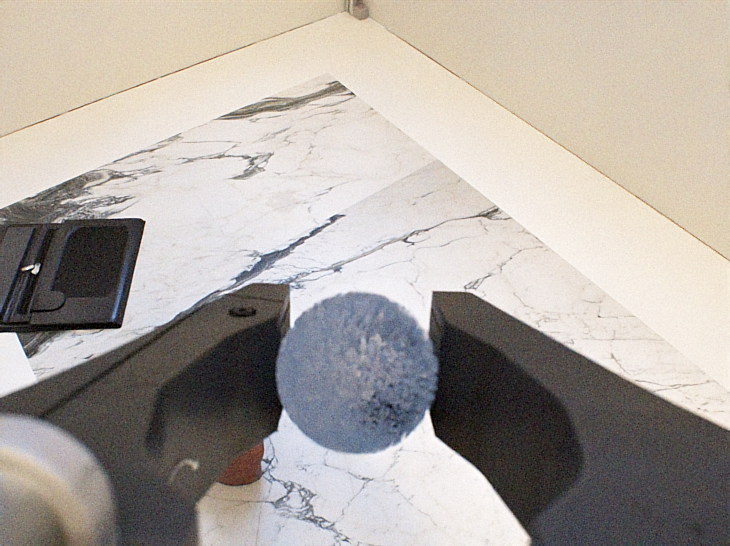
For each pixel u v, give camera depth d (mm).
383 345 103
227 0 721
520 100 687
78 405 67
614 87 575
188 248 550
